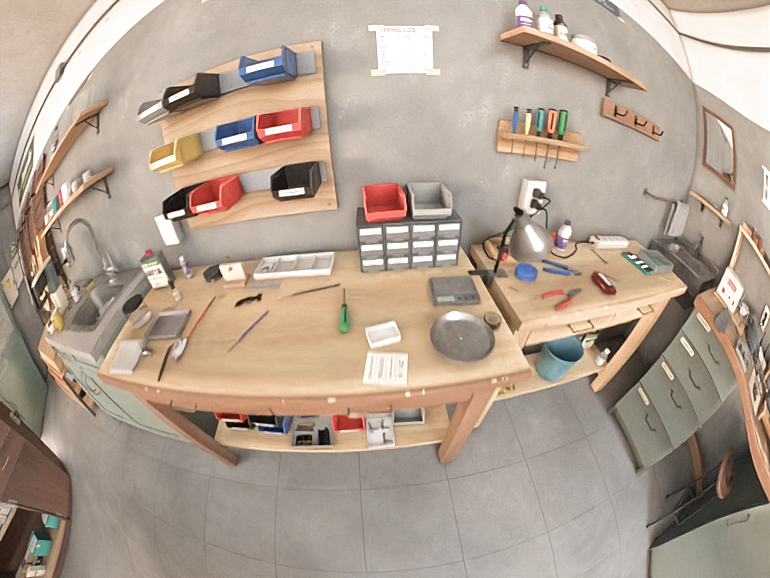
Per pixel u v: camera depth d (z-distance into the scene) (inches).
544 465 36.77
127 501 18.37
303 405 17.54
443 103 24.29
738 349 10.12
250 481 35.24
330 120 24.33
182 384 17.11
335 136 25.48
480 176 29.90
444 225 27.32
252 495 33.05
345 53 20.06
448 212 26.07
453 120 25.53
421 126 25.75
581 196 32.38
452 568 23.81
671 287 26.29
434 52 20.69
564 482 33.01
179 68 16.31
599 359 45.02
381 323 23.49
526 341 28.60
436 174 29.37
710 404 14.56
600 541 19.32
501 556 24.21
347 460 40.68
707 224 27.62
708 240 28.04
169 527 20.23
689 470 18.32
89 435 25.94
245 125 22.15
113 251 27.96
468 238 35.30
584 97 23.25
